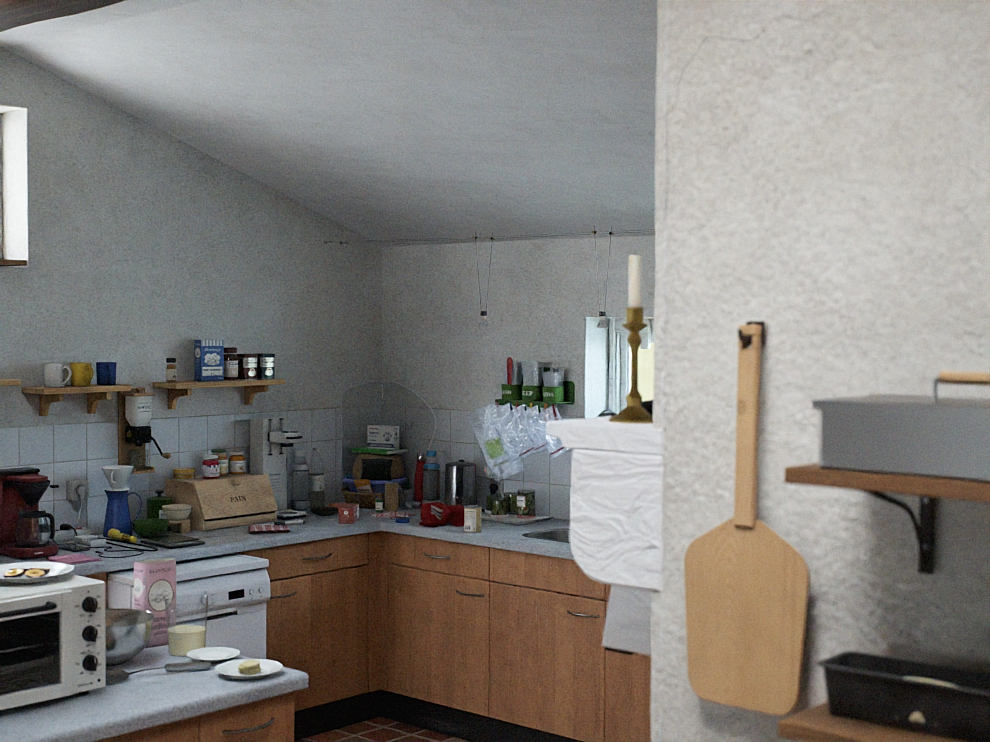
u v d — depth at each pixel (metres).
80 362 5.887
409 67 4.898
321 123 5.626
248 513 6.171
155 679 3.572
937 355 2.125
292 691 3.605
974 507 2.093
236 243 6.468
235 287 6.469
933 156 2.125
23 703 3.262
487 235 6.572
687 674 2.435
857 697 2.022
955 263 2.104
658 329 2.460
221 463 6.279
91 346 5.923
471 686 6.002
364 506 6.730
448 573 6.084
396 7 4.466
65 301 5.827
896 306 2.167
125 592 5.247
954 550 2.116
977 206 2.080
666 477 2.455
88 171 5.891
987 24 2.064
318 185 6.408
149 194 6.114
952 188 2.104
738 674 2.315
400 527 6.215
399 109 5.296
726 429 2.373
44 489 5.367
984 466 1.839
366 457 6.830
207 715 3.449
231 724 3.504
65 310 5.828
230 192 6.435
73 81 5.798
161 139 6.152
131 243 6.054
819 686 2.269
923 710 1.962
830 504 2.247
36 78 5.704
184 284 6.262
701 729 2.420
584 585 5.587
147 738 3.322
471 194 6.057
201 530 6.014
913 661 2.067
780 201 2.296
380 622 6.363
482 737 6.035
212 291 6.375
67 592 3.340
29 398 5.718
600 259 6.235
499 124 5.220
